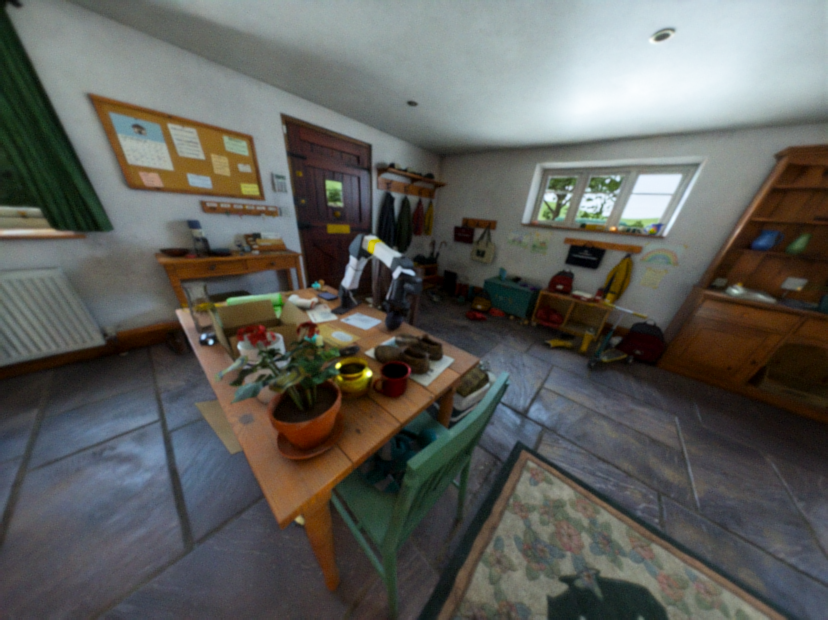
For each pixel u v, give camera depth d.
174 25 1.329
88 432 1.205
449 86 1.678
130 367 1.663
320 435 0.494
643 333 2.252
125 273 1.698
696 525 1.062
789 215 1.854
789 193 1.827
